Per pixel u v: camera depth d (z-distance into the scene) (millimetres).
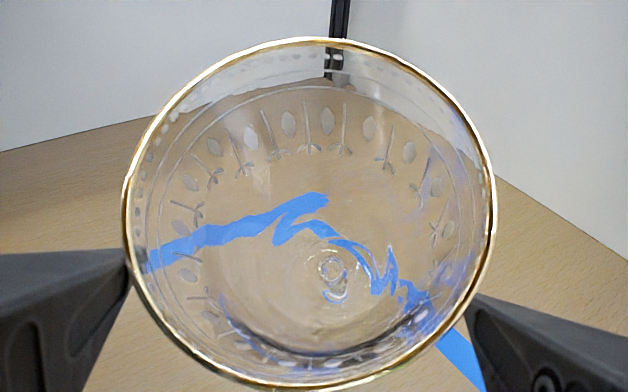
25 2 388
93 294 67
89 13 430
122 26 458
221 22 525
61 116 467
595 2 341
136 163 86
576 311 327
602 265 374
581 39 361
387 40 564
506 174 474
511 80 434
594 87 365
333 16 609
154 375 259
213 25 521
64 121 472
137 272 79
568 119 395
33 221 360
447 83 505
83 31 435
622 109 350
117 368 259
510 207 438
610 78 351
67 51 436
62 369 58
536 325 71
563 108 396
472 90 479
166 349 275
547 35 387
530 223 418
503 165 474
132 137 489
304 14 588
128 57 480
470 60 469
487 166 80
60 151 455
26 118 444
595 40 351
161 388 252
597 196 392
